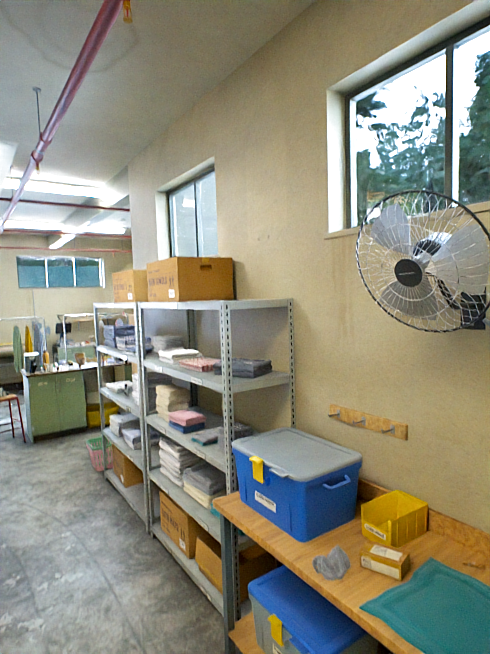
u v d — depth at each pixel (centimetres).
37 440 553.7
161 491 312.5
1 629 236.4
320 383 222.2
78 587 268.9
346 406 208.0
